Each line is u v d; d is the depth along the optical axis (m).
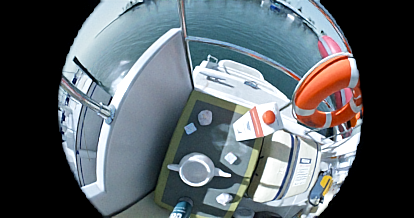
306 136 0.645
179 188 0.290
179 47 0.364
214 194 0.288
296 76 0.263
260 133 0.195
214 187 0.301
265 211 0.445
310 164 0.341
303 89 0.212
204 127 0.389
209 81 0.792
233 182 0.310
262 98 0.762
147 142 0.350
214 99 0.436
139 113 0.270
